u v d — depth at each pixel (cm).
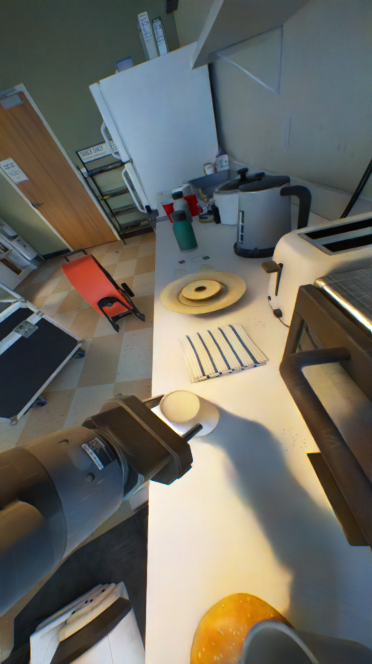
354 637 17.5
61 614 57.4
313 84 63.3
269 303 47.1
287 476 26.0
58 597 69.3
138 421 21.7
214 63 135.8
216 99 153.7
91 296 148.0
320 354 13.2
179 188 129.9
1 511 10.2
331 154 64.8
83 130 261.8
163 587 22.0
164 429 21.8
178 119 154.1
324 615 18.6
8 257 363.8
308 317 16.9
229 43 68.5
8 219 347.9
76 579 71.3
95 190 318.7
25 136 263.6
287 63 71.3
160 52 140.9
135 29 203.4
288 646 16.1
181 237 75.3
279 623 14.9
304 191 47.2
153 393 39.2
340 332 13.1
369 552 20.4
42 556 8.7
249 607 19.1
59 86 230.9
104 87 139.3
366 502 8.2
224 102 139.8
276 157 96.9
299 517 23.2
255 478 26.6
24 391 131.4
